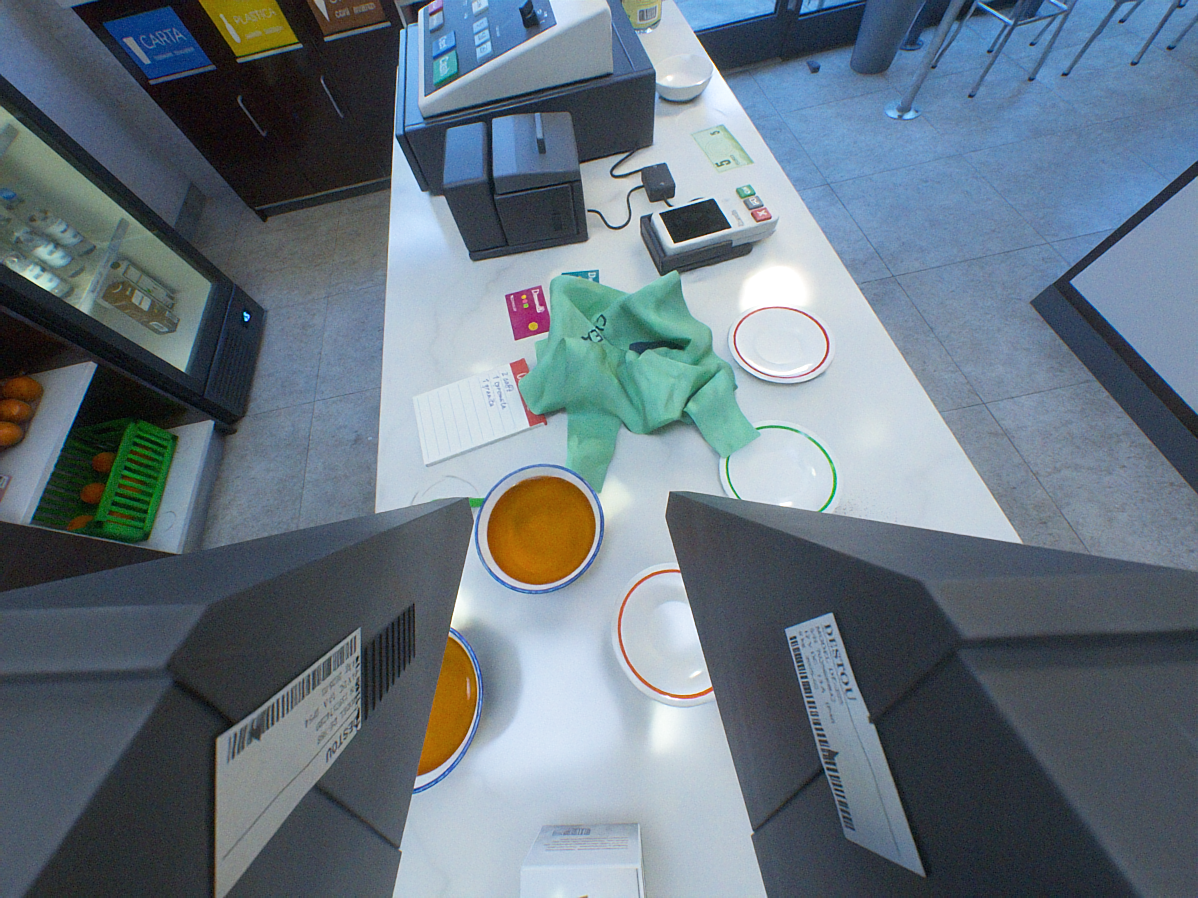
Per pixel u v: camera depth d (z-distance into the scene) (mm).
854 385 470
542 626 402
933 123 2005
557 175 526
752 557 69
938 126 1992
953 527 395
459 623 412
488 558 376
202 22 1605
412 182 739
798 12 2225
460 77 594
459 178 528
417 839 344
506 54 576
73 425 1506
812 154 2015
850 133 2047
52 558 1061
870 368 476
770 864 66
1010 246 1645
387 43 1745
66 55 1881
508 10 624
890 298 1609
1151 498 1208
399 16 1681
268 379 1819
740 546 73
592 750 355
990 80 2090
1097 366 1366
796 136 2087
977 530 392
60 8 1770
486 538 389
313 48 1721
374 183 2276
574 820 337
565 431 489
